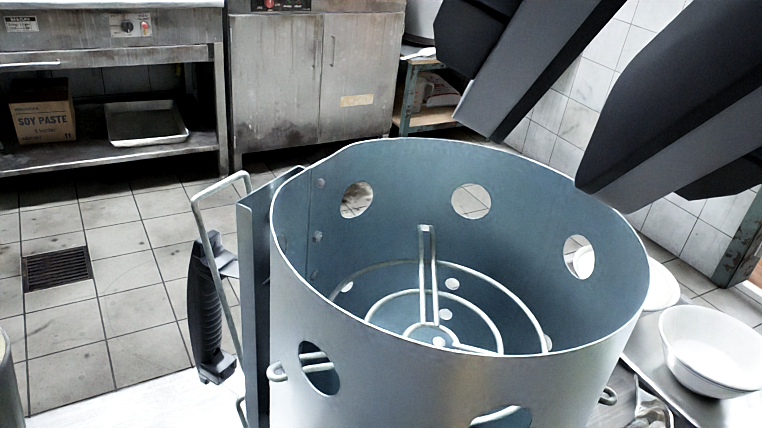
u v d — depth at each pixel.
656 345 0.661
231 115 2.326
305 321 0.236
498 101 0.060
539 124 2.894
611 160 0.062
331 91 2.474
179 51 2.053
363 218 0.378
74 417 0.498
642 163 0.058
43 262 1.890
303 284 0.228
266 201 0.344
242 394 0.413
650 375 0.619
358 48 2.428
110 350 1.602
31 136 2.151
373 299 0.426
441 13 0.059
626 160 0.058
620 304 0.294
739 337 0.625
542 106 2.853
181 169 2.504
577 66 2.616
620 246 0.301
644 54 0.071
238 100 2.282
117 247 1.994
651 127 0.056
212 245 0.399
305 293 0.229
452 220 0.391
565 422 0.244
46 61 1.861
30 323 1.653
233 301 1.827
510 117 0.061
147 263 1.939
